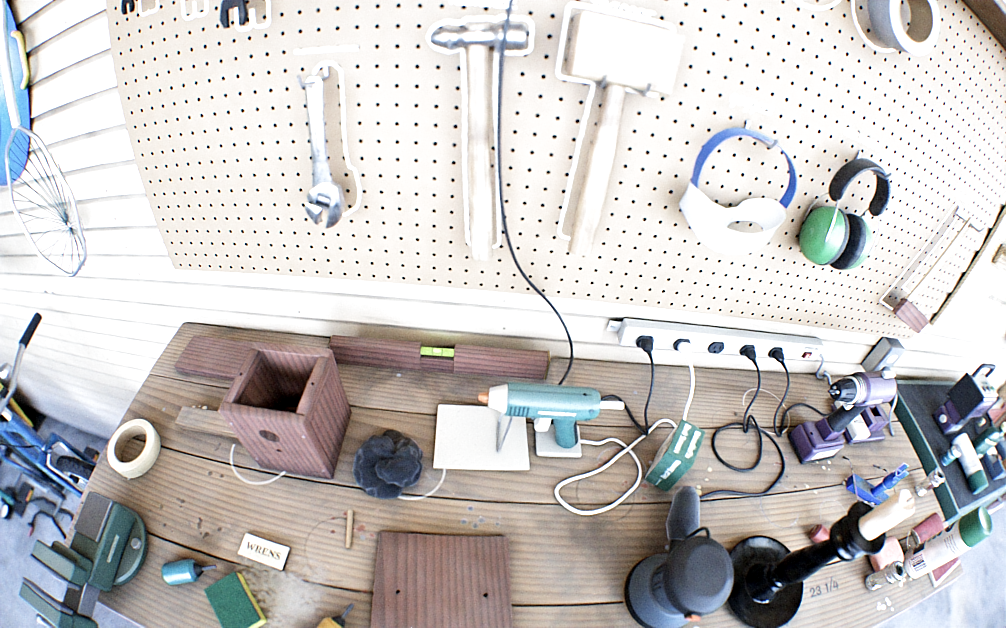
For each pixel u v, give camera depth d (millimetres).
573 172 517
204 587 393
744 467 651
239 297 707
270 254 603
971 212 478
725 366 838
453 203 551
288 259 611
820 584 478
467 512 555
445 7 369
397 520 531
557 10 372
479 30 354
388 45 397
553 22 382
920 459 691
